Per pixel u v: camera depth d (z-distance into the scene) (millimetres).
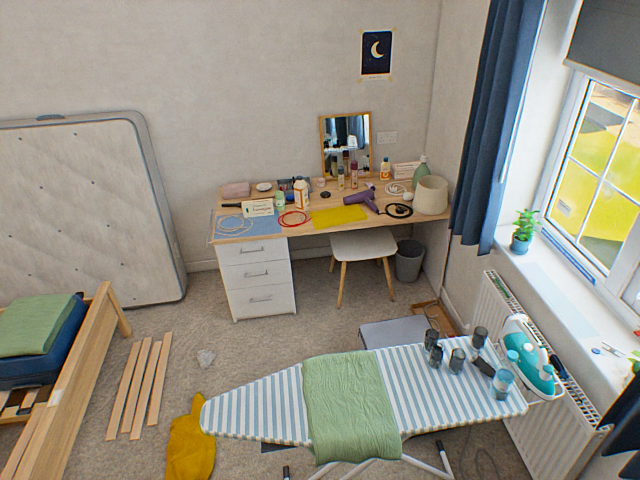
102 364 2629
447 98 2517
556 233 1973
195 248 3217
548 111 1813
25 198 2495
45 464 1780
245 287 2675
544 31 1606
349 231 2935
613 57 1427
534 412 1787
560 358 1709
